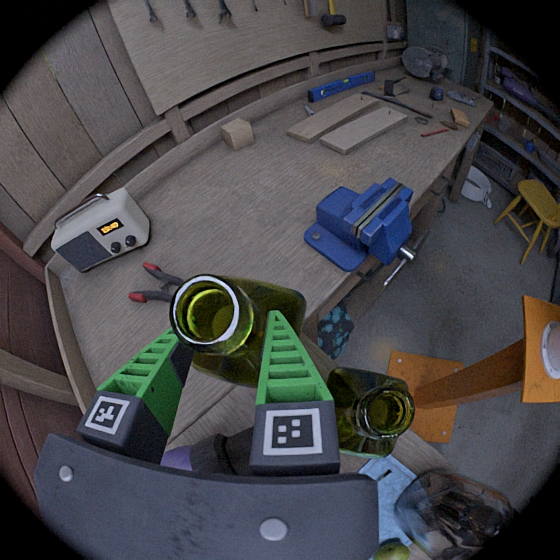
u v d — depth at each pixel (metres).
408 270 1.436
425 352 1.208
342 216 0.452
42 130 0.382
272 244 0.551
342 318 1.160
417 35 0.860
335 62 0.892
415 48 0.752
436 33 0.749
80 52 0.303
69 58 0.292
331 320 1.147
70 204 0.561
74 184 0.562
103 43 0.332
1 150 0.302
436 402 0.818
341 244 0.508
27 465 0.166
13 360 0.265
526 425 0.829
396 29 0.791
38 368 0.327
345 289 0.639
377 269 0.619
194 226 0.614
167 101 0.569
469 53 0.742
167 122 0.631
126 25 0.306
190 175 0.720
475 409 0.997
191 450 0.166
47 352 0.432
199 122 0.744
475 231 1.475
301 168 0.652
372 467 0.326
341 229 0.483
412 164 0.611
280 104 0.836
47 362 0.409
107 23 0.285
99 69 0.388
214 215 0.619
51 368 0.411
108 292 0.571
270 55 0.650
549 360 0.280
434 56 0.794
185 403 0.425
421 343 1.234
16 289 0.428
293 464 0.059
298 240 0.545
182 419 0.412
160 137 0.687
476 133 0.737
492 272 1.319
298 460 0.059
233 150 0.745
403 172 0.600
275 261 0.531
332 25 0.613
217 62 0.569
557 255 1.232
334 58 0.823
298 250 0.534
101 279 0.596
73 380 0.399
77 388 0.392
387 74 0.979
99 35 0.302
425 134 0.666
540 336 0.317
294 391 0.087
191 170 0.733
